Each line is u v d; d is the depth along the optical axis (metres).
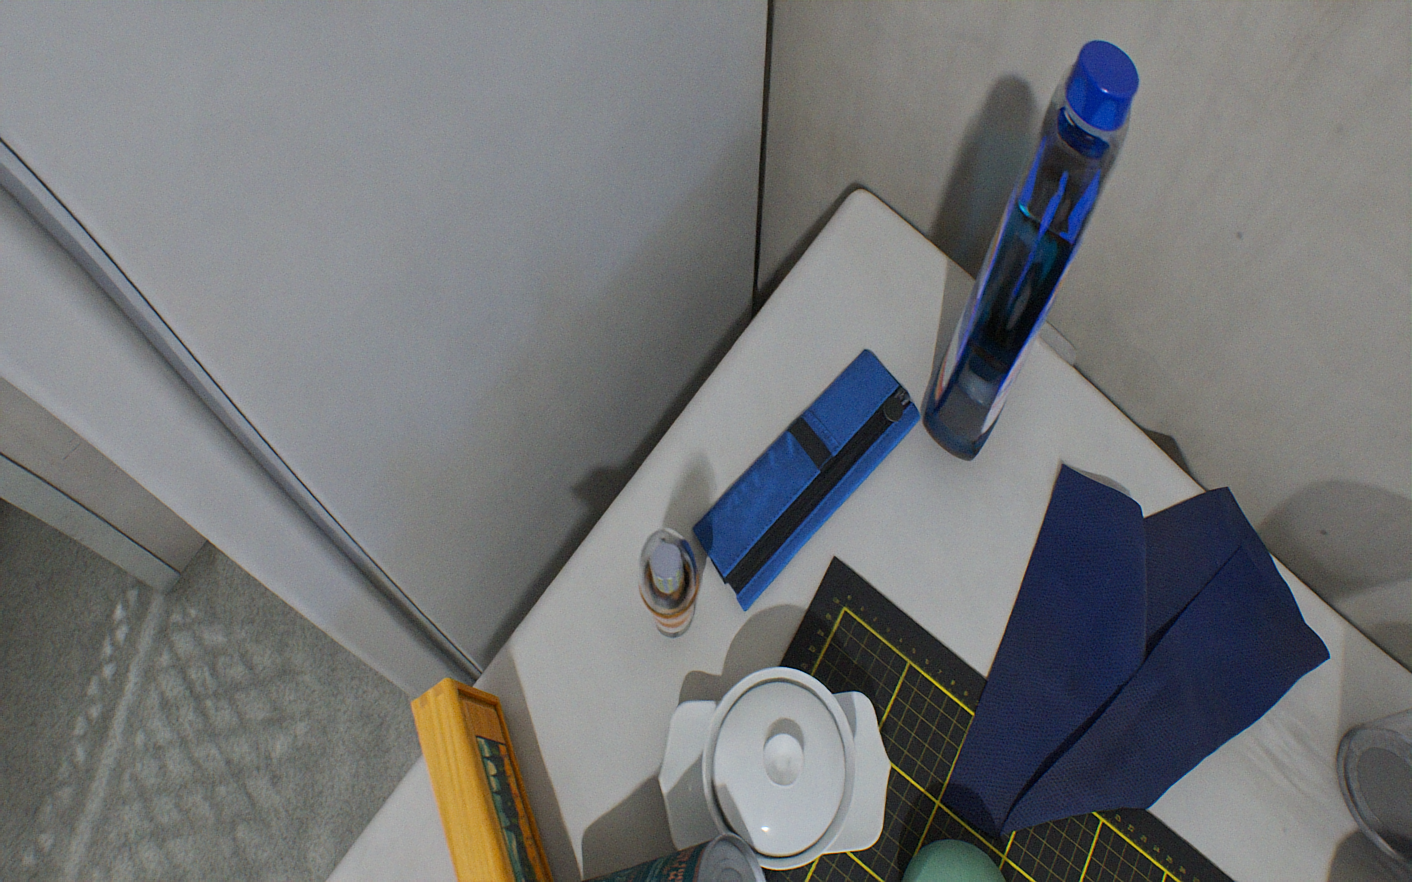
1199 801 0.392
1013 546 0.462
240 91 0.286
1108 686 0.417
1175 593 0.441
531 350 0.584
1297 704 0.409
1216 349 0.533
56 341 0.265
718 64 0.599
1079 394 0.502
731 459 0.493
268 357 0.369
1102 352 0.634
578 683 0.440
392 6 0.331
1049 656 0.432
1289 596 0.431
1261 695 0.403
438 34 0.363
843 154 0.757
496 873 0.339
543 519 0.747
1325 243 0.424
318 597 0.500
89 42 0.229
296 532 0.451
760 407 0.507
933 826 0.397
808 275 0.547
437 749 0.367
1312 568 0.563
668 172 0.622
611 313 0.660
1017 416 0.497
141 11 0.238
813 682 0.379
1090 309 0.618
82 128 0.239
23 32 0.213
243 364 0.356
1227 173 0.452
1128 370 0.620
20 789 1.212
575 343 0.635
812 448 0.481
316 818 1.195
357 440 0.462
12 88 0.217
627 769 0.420
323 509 0.481
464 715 0.380
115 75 0.240
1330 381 0.468
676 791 0.391
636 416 0.814
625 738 0.427
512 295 0.529
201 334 0.326
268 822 1.191
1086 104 0.298
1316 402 0.485
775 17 0.712
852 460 0.480
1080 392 0.502
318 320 0.388
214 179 0.295
